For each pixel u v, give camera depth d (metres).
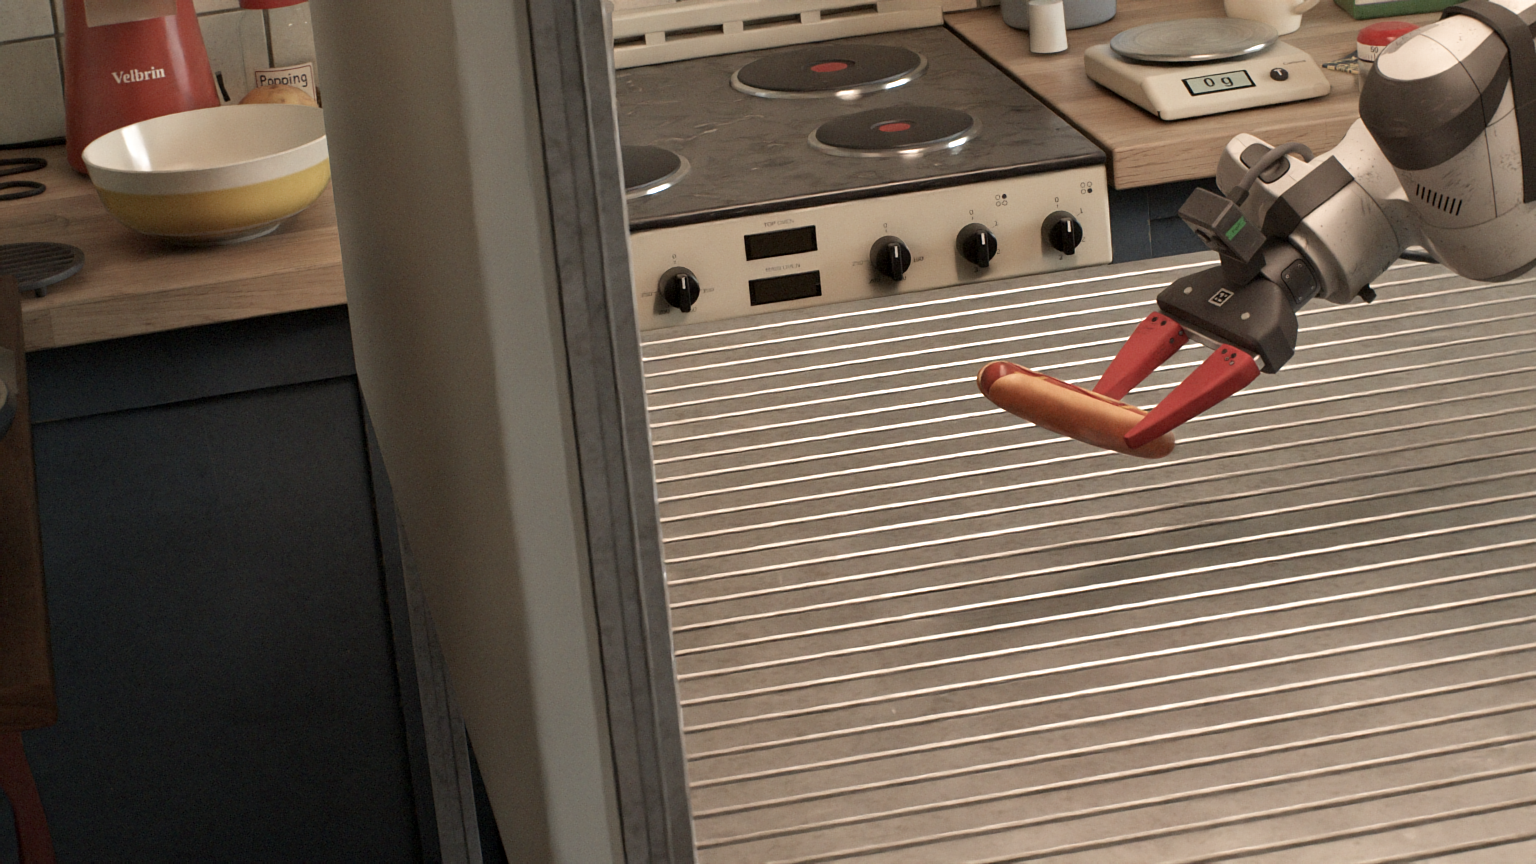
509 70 1.497
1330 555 2.526
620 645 1.542
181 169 3.256
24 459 2.512
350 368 3.326
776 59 3.794
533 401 1.601
